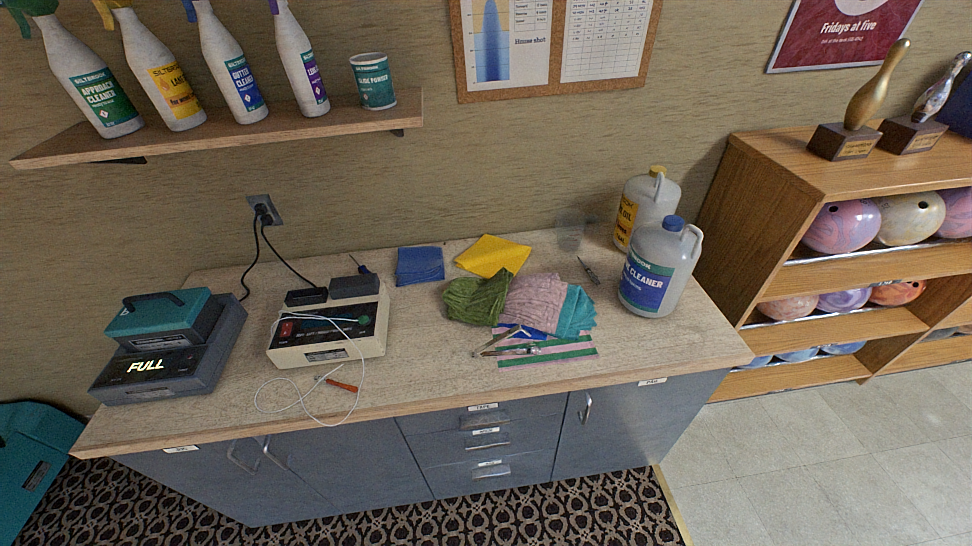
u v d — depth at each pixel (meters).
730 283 1.219
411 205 1.171
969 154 0.959
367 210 1.163
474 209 1.212
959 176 0.881
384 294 0.991
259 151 0.995
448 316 0.993
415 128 1.008
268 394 0.864
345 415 0.816
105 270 1.187
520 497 1.465
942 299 1.380
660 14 0.894
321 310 0.940
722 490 1.443
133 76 0.840
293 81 0.756
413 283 1.106
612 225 1.285
